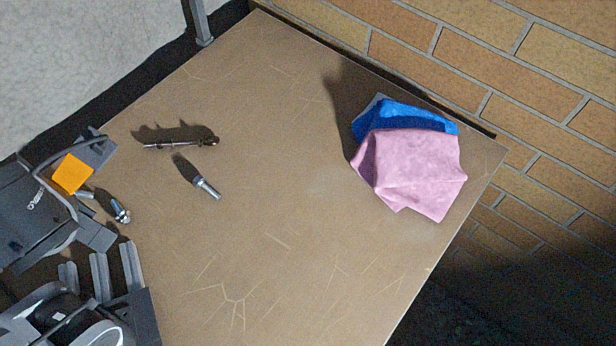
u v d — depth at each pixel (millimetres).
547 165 813
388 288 659
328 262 677
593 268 925
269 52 912
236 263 672
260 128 808
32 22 687
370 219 718
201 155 773
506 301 1242
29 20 683
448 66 799
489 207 1003
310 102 844
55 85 776
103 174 747
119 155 768
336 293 653
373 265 677
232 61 895
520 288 1152
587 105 682
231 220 710
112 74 856
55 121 828
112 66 842
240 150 781
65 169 429
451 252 1247
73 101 823
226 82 865
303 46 924
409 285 662
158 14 891
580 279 976
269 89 859
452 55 777
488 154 793
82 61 781
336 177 758
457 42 752
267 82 868
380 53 885
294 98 848
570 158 770
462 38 740
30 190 329
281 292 651
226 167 762
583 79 657
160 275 659
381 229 709
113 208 704
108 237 481
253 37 934
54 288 474
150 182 742
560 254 960
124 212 687
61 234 333
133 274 641
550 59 668
